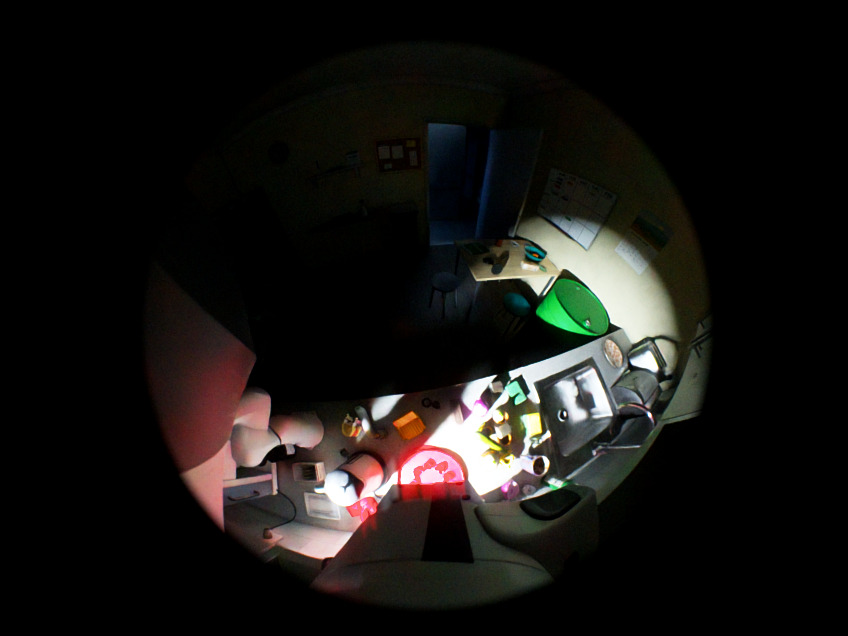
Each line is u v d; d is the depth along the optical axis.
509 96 0.788
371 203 2.040
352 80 0.531
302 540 0.201
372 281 2.414
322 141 1.103
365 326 1.957
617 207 0.592
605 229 0.772
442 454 0.527
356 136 1.184
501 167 1.503
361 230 2.381
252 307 1.687
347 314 2.071
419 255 2.726
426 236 2.721
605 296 0.941
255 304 1.665
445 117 1.126
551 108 0.551
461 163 2.515
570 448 0.496
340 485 0.303
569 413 0.692
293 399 1.424
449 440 0.560
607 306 0.935
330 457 0.503
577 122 0.459
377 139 1.281
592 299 1.011
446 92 0.831
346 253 2.674
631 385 0.474
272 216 1.595
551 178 1.071
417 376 1.609
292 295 2.224
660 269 0.420
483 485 0.444
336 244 2.470
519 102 0.780
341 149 1.274
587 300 1.003
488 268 1.395
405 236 2.308
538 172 1.196
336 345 1.815
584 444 0.461
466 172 4.530
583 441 0.488
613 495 0.057
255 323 1.549
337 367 1.661
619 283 0.782
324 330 1.937
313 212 1.884
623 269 0.719
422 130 1.264
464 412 0.621
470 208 4.334
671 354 0.385
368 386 1.551
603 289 0.950
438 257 2.716
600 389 0.606
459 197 3.207
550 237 1.429
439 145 2.162
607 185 0.583
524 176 1.251
